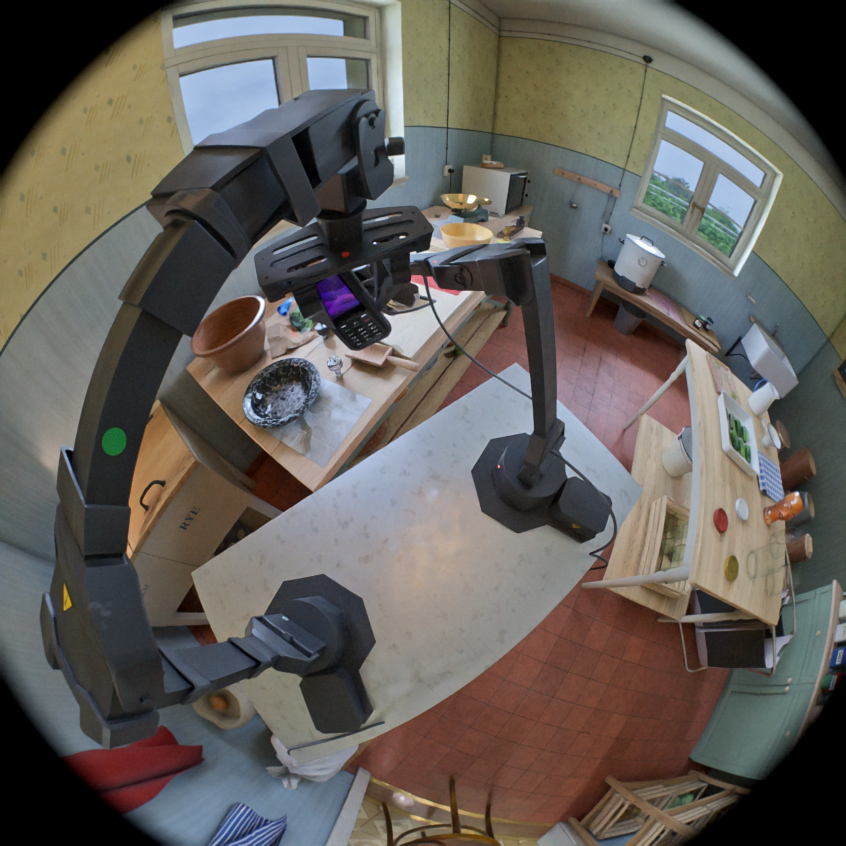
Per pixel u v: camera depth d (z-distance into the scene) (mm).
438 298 890
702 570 431
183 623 685
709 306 1520
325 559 459
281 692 312
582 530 452
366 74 633
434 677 349
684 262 1451
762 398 639
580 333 2054
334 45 374
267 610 391
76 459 50
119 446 57
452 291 913
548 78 855
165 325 63
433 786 552
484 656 367
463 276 255
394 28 371
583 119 1049
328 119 67
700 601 781
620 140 1024
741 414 669
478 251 269
